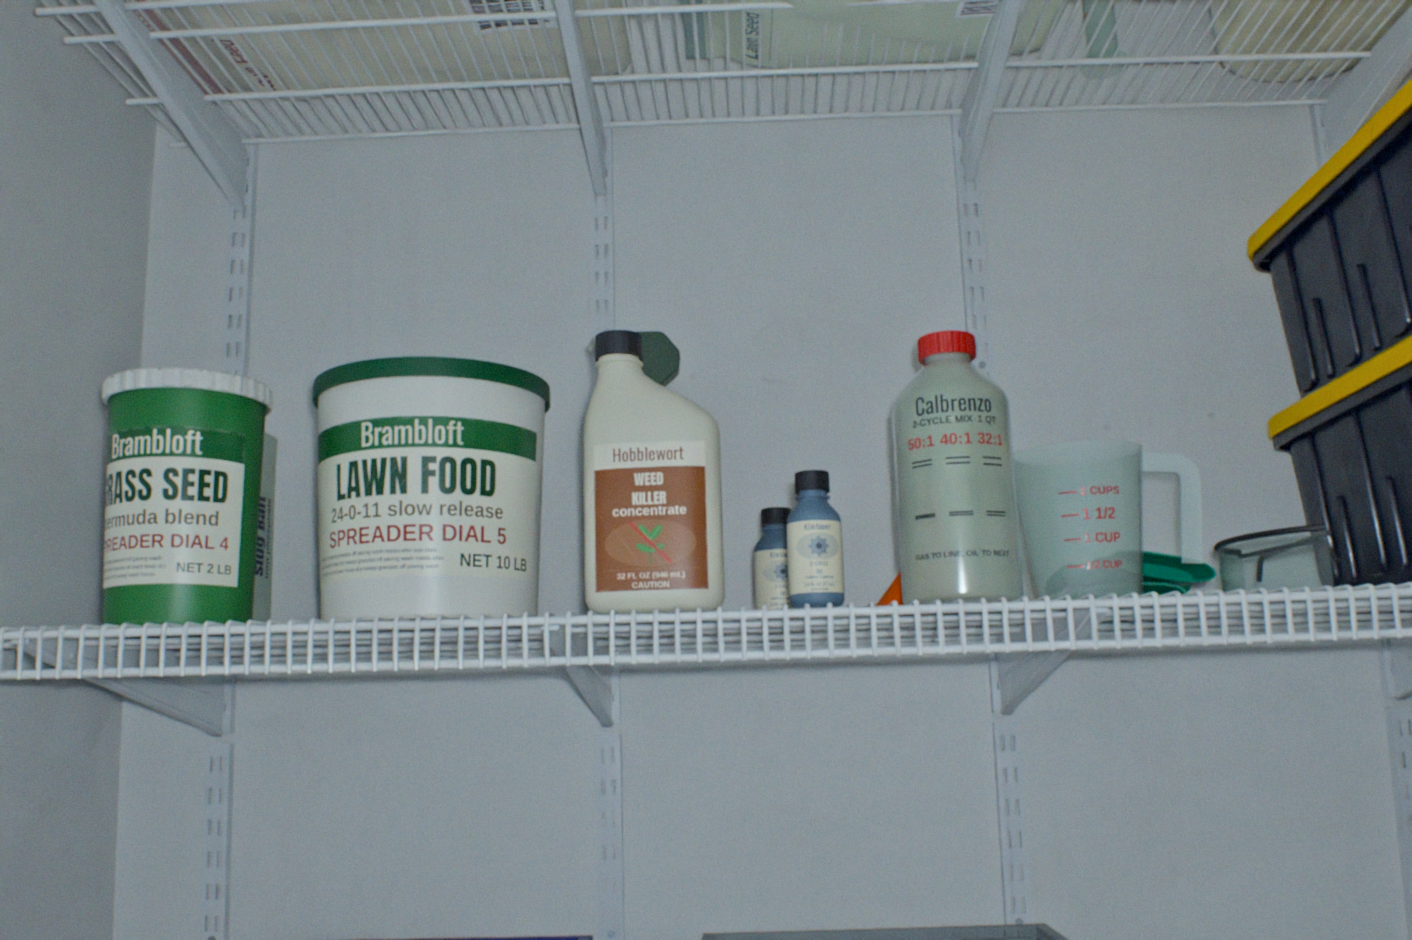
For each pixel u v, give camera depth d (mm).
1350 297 1167
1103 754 1314
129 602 991
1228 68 1345
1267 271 1356
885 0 1194
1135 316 1400
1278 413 1278
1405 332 1075
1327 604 1028
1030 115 1447
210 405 1027
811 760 1321
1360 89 1334
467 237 1437
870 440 1382
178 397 1017
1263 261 1355
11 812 1133
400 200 1448
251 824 1324
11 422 1158
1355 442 1150
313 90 1331
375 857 1314
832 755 1322
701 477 1000
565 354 1409
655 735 1330
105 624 959
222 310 1429
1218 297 1402
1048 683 1329
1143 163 1433
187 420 1016
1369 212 1108
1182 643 930
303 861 1316
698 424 1008
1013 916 1275
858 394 1392
